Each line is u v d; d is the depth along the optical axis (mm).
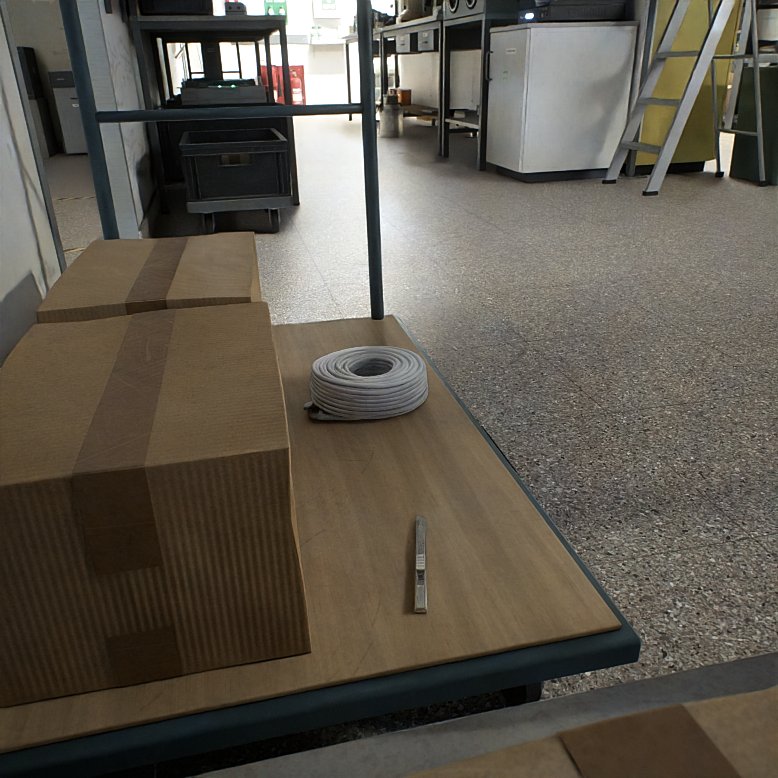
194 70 9770
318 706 552
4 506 477
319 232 2860
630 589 899
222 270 950
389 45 6955
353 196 3620
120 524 499
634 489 1106
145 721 534
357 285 2162
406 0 6384
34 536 490
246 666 577
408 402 961
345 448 899
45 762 513
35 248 1205
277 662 580
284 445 507
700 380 1470
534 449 1226
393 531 737
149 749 527
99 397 592
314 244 2670
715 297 1970
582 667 599
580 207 3206
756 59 3306
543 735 423
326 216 3158
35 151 1266
